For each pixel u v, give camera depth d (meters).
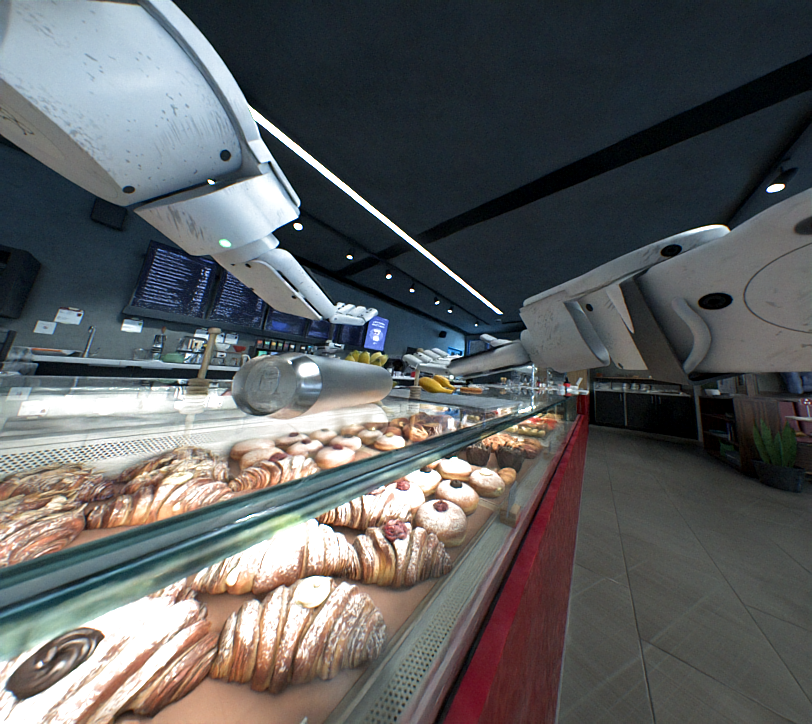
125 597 0.200
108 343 1.830
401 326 4.655
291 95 1.151
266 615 0.192
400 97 1.132
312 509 0.363
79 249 1.735
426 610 0.239
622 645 0.620
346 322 0.262
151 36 0.096
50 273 1.640
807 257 0.070
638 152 1.324
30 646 0.149
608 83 1.033
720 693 0.532
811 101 1.053
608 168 1.431
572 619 0.681
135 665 0.153
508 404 0.357
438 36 0.923
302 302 0.204
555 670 0.438
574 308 0.184
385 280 3.312
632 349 0.147
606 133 1.236
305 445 0.569
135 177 0.111
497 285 3.252
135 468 0.422
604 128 1.213
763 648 0.633
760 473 1.852
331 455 0.521
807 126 1.131
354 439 0.654
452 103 1.143
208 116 0.117
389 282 3.374
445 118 1.211
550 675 0.394
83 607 0.174
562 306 0.167
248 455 0.495
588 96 1.084
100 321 1.802
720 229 0.117
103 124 0.094
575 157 1.375
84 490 0.346
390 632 0.218
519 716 0.241
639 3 0.815
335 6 0.863
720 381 2.457
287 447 0.609
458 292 3.598
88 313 1.760
